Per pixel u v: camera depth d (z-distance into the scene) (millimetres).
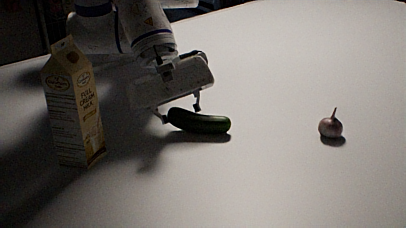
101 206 1371
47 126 1694
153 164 1511
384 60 1994
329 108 1728
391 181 1414
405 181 1412
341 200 1358
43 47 4103
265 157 1520
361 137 1587
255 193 1392
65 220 1333
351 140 1576
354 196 1369
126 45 1747
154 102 1612
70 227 1312
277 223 1297
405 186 1395
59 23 4112
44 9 4030
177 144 1589
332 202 1353
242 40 2188
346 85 1849
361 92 1806
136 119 1712
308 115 1698
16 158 1557
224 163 1504
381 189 1389
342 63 1987
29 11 3986
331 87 1841
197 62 1634
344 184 1410
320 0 2528
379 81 1864
